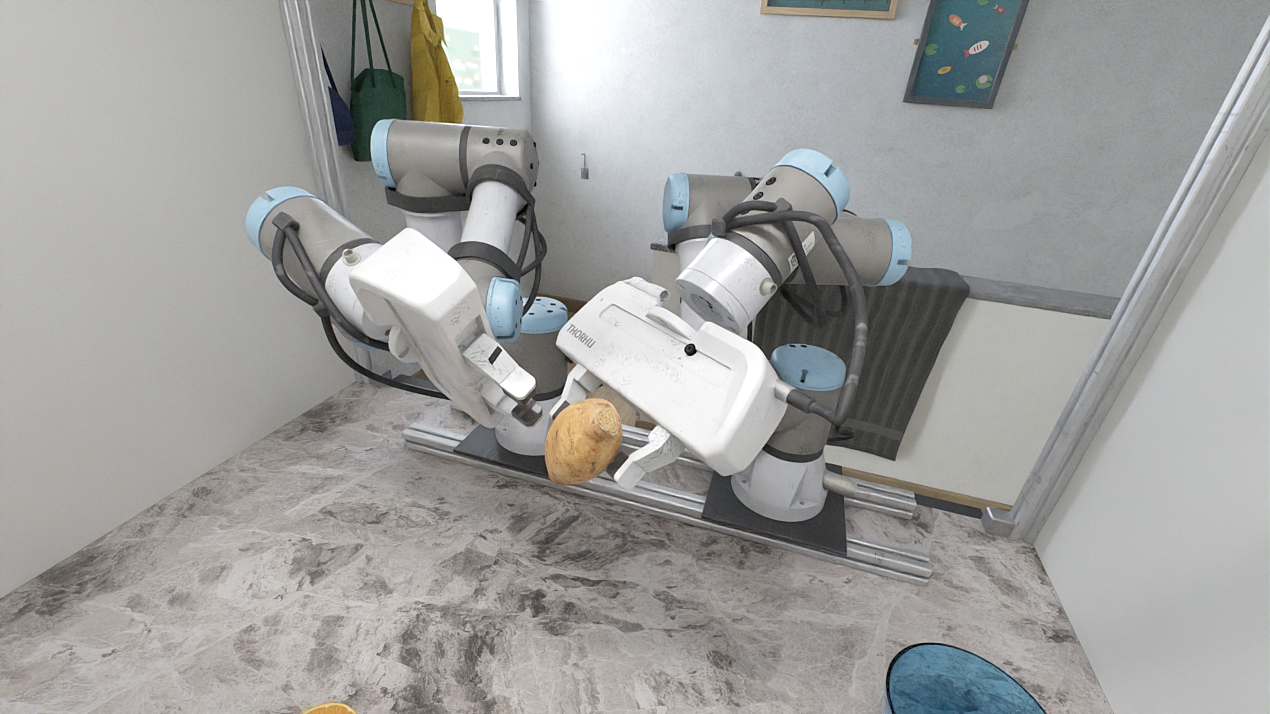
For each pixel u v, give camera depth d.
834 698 0.530
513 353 0.721
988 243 2.474
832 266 0.482
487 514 0.717
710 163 2.685
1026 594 0.660
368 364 0.973
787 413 0.634
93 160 0.565
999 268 2.505
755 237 0.377
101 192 0.576
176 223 0.652
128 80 0.580
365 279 0.315
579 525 0.711
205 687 0.498
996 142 2.303
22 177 0.516
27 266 0.532
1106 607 0.574
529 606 0.598
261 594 0.588
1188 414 0.518
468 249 0.512
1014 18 2.110
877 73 2.323
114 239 0.596
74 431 0.595
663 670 0.543
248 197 0.731
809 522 0.694
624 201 2.900
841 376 0.629
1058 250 2.405
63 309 0.565
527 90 2.766
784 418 0.637
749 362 0.321
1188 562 0.484
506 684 0.520
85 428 0.604
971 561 0.702
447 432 0.822
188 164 0.652
